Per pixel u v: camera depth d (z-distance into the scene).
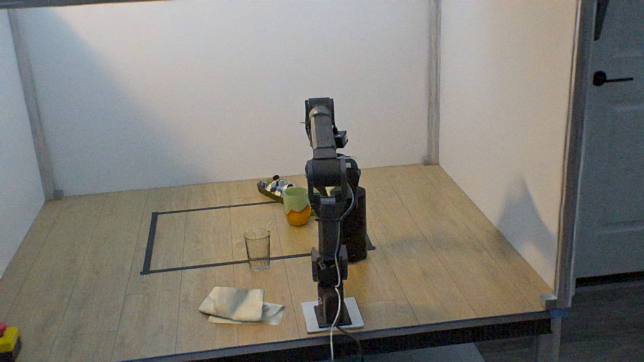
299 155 2.748
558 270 1.765
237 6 2.528
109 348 1.727
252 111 2.664
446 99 2.633
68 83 2.539
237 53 2.584
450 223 2.293
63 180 2.655
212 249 2.198
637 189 3.262
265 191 2.573
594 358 2.848
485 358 2.876
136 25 2.504
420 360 2.471
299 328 1.765
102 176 2.670
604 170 3.213
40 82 2.525
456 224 2.284
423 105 2.748
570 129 1.636
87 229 2.384
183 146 2.673
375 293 1.905
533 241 1.974
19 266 2.156
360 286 1.943
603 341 2.952
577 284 3.378
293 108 2.682
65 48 2.498
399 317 1.791
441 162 2.771
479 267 2.013
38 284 2.045
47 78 2.524
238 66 2.600
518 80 1.972
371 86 2.694
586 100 1.617
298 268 2.056
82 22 2.477
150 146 2.656
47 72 2.517
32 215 2.463
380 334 1.730
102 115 2.593
